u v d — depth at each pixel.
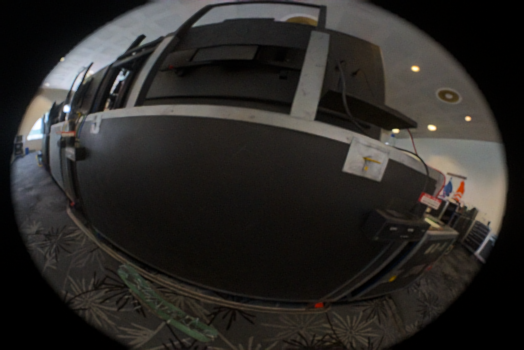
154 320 0.214
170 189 0.317
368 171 0.251
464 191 1.191
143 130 0.282
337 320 0.333
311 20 0.573
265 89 0.408
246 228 0.322
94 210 0.432
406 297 0.337
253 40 0.260
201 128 0.267
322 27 0.175
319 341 0.194
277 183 0.283
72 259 0.246
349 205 0.279
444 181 0.197
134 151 0.302
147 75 0.284
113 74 0.324
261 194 0.293
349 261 0.327
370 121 0.363
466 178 1.158
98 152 0.324
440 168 2.171
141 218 0.368
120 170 0.327
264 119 0.249
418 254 0.284
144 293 0.211
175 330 0.199
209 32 0.247
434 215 0.994
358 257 0.320
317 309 0.428
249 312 0.421
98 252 0.442
